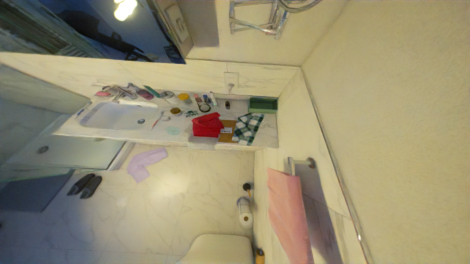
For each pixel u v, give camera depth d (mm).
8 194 1090
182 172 1261
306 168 376
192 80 645
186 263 672
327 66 345
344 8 307
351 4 286
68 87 808
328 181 284
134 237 971
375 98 212
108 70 605
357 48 258
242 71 553
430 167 144
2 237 940
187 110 740
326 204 282
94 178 1157
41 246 922
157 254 924
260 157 1071
